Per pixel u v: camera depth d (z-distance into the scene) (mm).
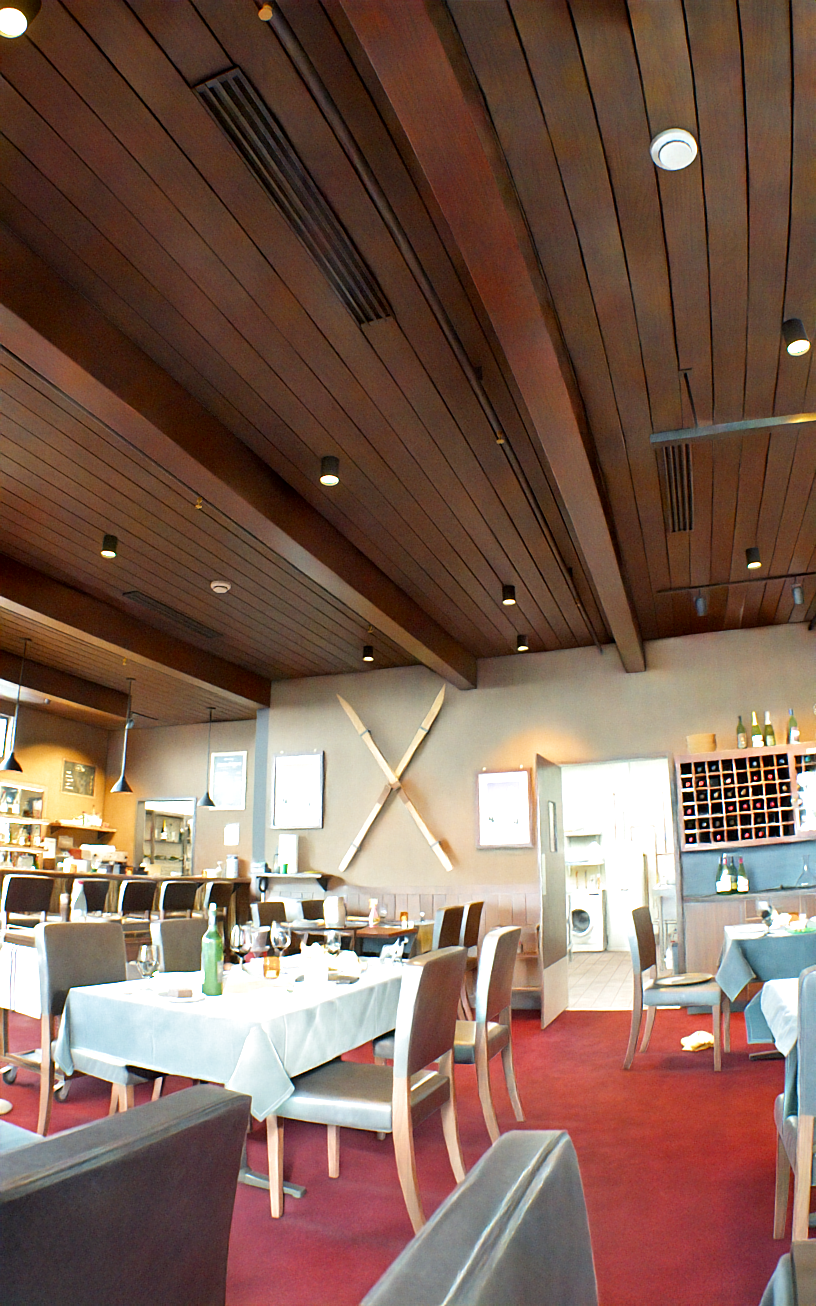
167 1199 615
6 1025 3111
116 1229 537
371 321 2511
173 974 2609
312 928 4597
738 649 5894
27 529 4037
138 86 1546
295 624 5758
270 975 2760
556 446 2846
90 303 2329
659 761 10362
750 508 3884
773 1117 2617
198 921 3465
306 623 5738
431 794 6502
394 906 6322
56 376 2312
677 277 2272
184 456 2871
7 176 1758
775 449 3290
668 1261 1587
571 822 10569
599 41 1457
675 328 2528
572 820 10573
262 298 2396
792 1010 1735
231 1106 735
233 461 3182
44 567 4572
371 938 5651
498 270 1944
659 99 1610
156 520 4004
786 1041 1555
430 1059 2143
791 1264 532
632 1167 2315
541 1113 3044
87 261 2147
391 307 2465
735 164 1790
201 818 9141
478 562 4643
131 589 4991
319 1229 1903
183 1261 634
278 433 3227
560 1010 5342
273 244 2155
